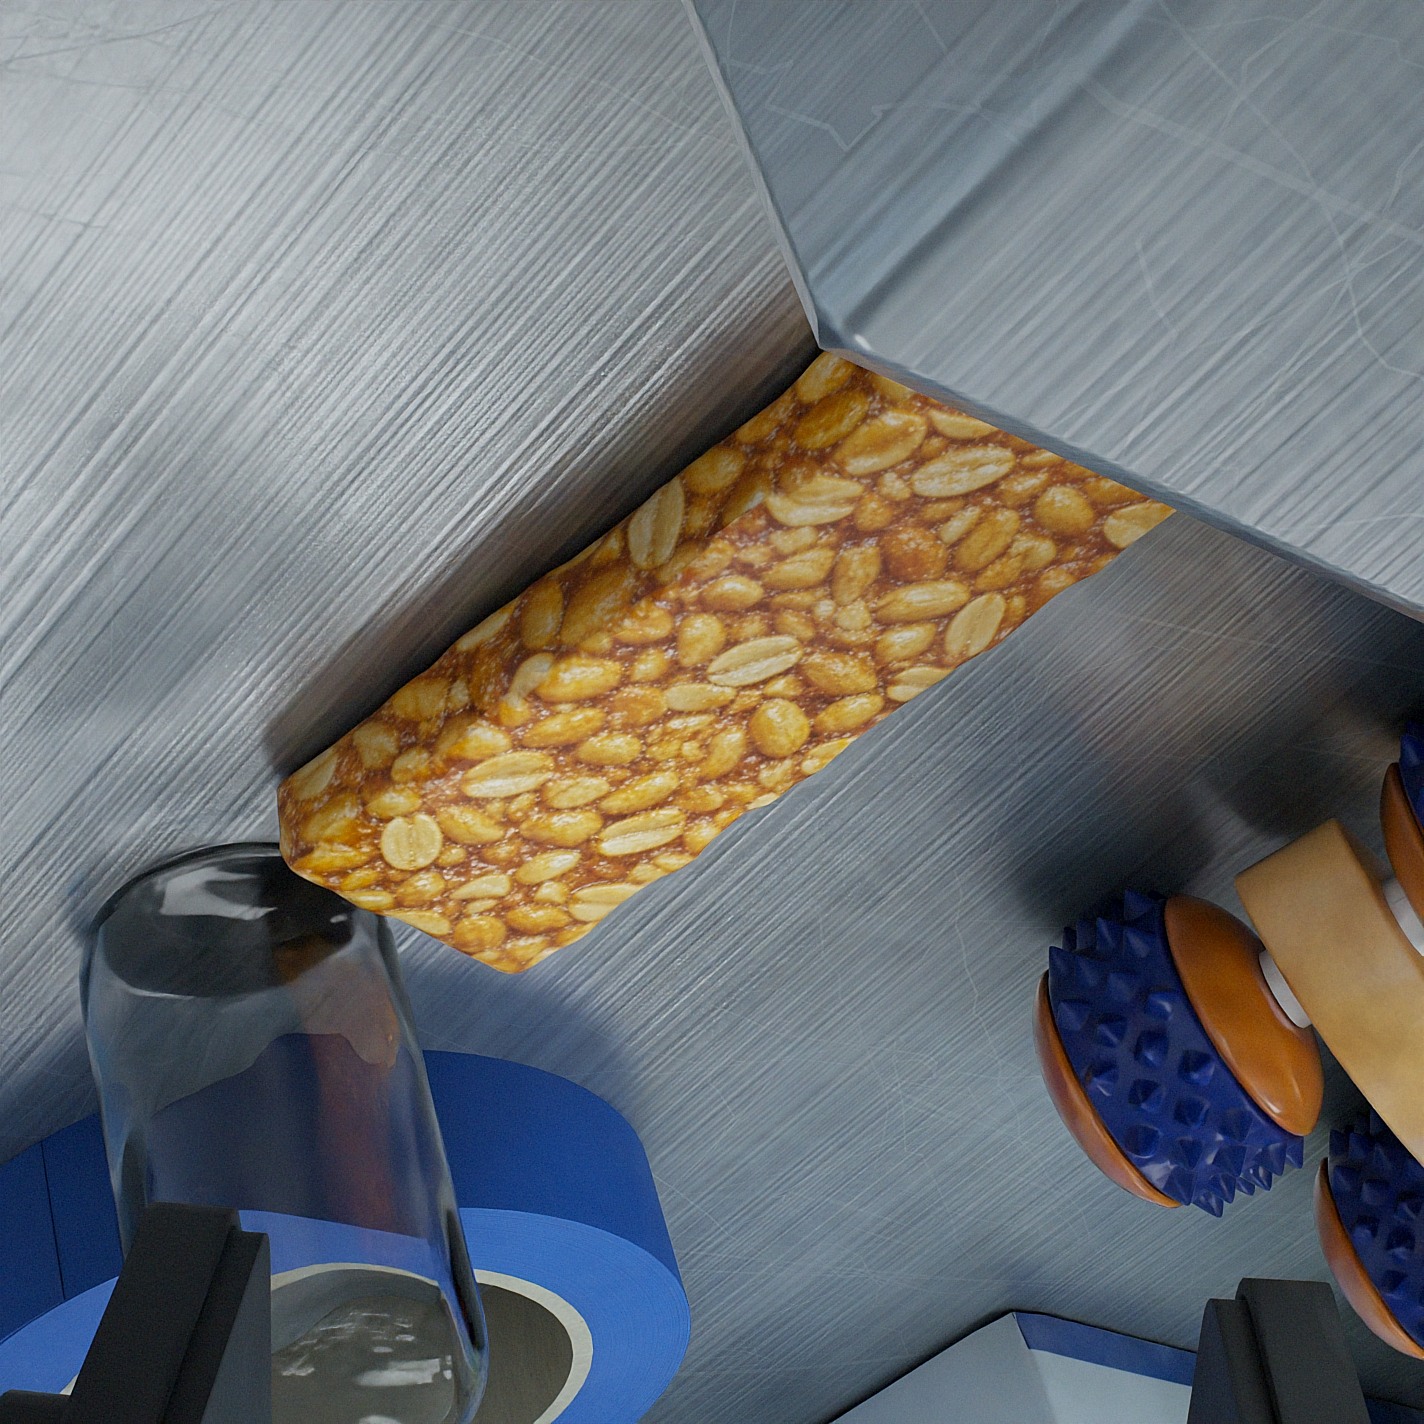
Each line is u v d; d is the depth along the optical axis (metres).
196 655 0.325
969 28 0.183
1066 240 0.185
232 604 0.320
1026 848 0.400
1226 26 0.174
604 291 0.298
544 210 0.287
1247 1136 0.388
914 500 0.313
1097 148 0.180
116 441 0.296
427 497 0.315
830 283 0.188
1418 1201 0.464
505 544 0.324
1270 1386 0.162
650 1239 0.412
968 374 0.193
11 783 0.333
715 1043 0.418
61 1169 0.389
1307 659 0.383
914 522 0.316
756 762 0.342
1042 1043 0.400
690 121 0.283
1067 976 0.403
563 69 0.274
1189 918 0.398
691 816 0.348
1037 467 0.315
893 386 0.303
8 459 0.294
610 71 0.276
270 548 0.315
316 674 0.333
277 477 0.306
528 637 0.324
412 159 0.278
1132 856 0.409
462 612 0.331
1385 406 0.207
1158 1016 0.389
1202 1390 0.173
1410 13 0.177
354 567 0.320
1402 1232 0.465
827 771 0.374
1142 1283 0.523
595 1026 0.407
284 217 0.279
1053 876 0.407
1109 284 0.190
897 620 0.329
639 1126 0.431
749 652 0.327
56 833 0.343
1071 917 0.417
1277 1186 0.506
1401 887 0.386
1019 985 0.428
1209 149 0.182
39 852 0.345
